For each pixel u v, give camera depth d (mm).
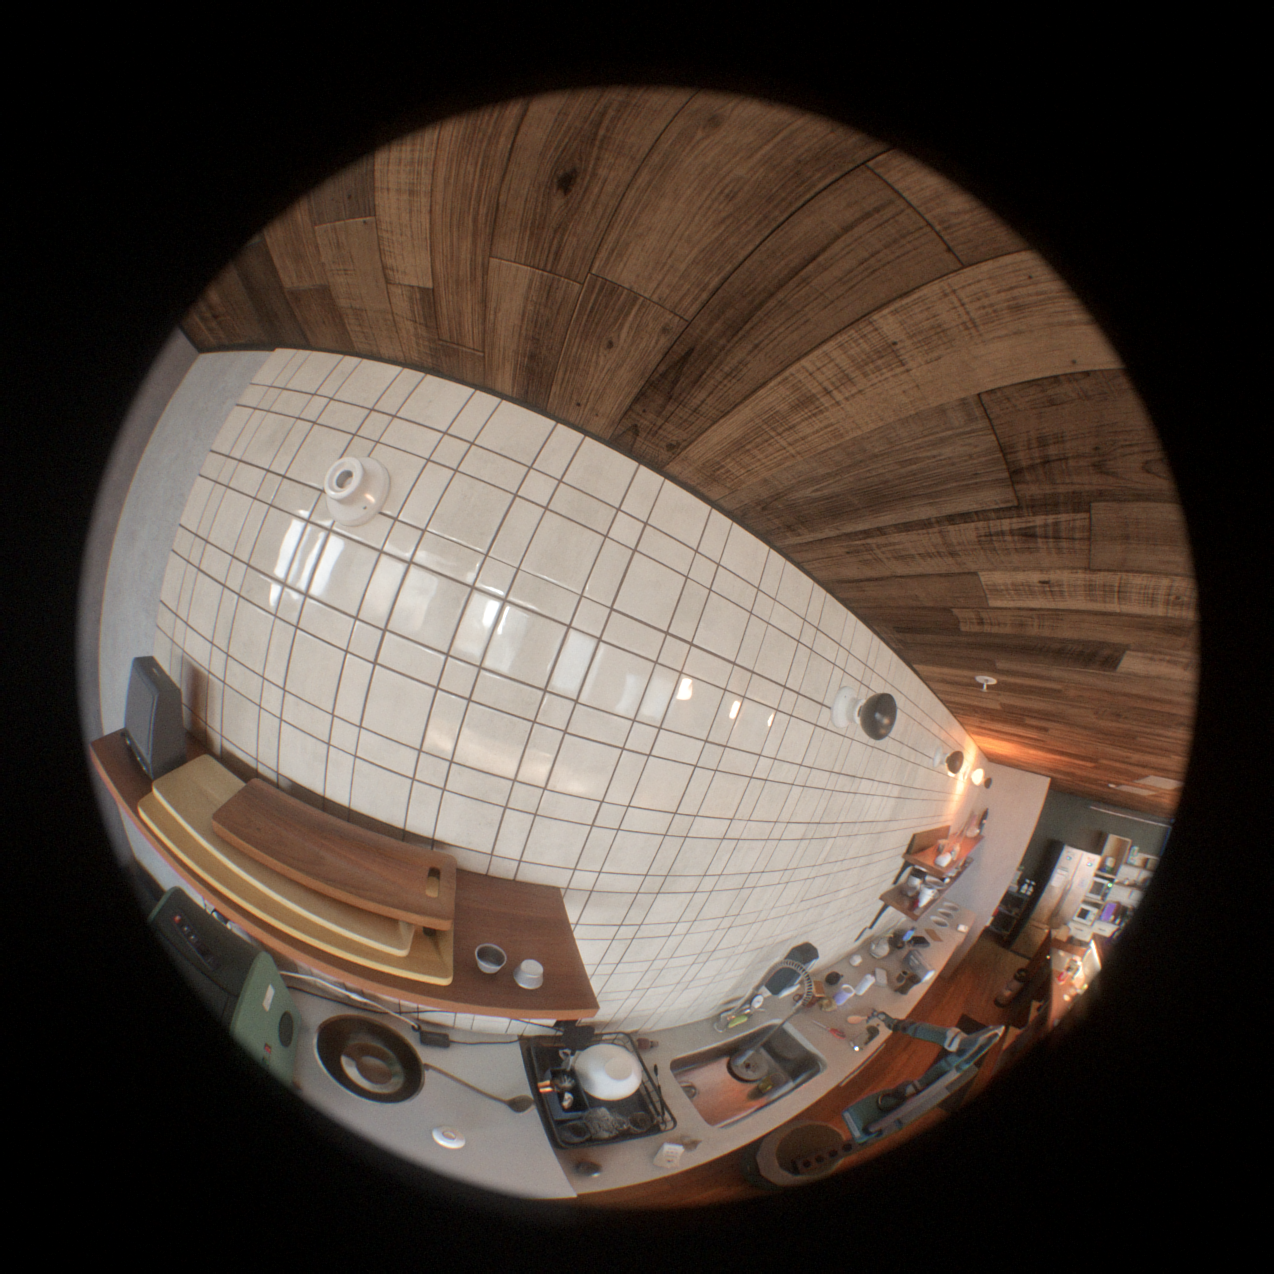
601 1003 615
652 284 202
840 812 882
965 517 300
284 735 346
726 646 644
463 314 263
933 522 353
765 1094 421
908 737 1038
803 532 572
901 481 326
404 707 437
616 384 373
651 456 524
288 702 351
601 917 590
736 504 581
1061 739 668
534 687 516
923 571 474
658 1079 455
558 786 539
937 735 1210
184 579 211
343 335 254
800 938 938
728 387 318
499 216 114
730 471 485
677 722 615
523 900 469
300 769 359
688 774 635
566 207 112
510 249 163
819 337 199
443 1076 244
